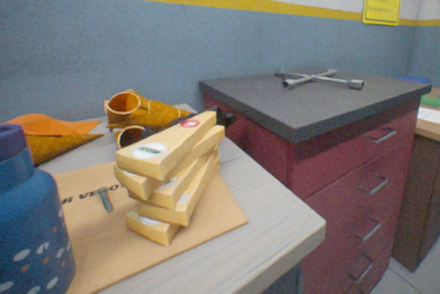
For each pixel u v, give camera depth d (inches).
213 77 33.42
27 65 21.49
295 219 11.70
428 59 70.68
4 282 6.51
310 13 42.89
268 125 18.52
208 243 10.28
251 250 9.97
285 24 39.71
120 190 13.43
